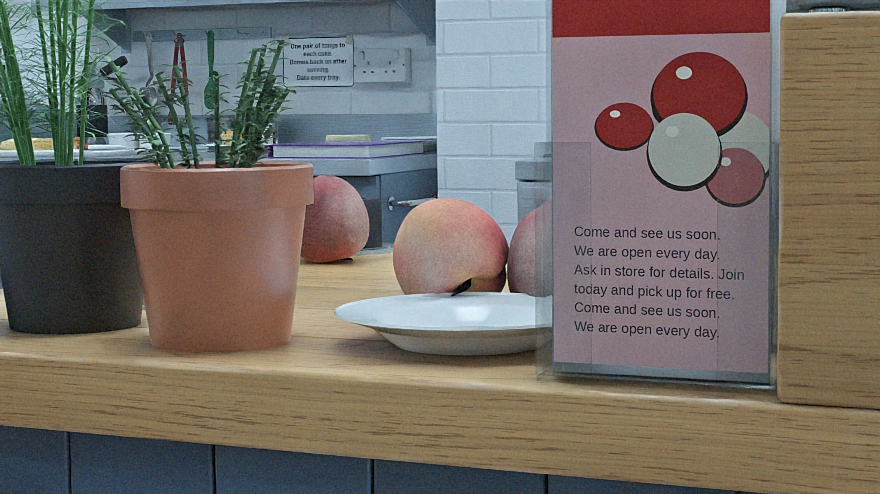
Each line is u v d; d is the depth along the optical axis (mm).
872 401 679
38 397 854
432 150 3991
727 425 705
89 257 919
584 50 744
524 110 3574
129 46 4478
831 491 689
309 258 1302
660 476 719
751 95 716
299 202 863
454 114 3642
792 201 685
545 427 739
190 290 849
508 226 3612
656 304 741
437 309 916
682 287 736
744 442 702
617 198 744
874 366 677
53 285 919
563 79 749
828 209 679
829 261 681
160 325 865
